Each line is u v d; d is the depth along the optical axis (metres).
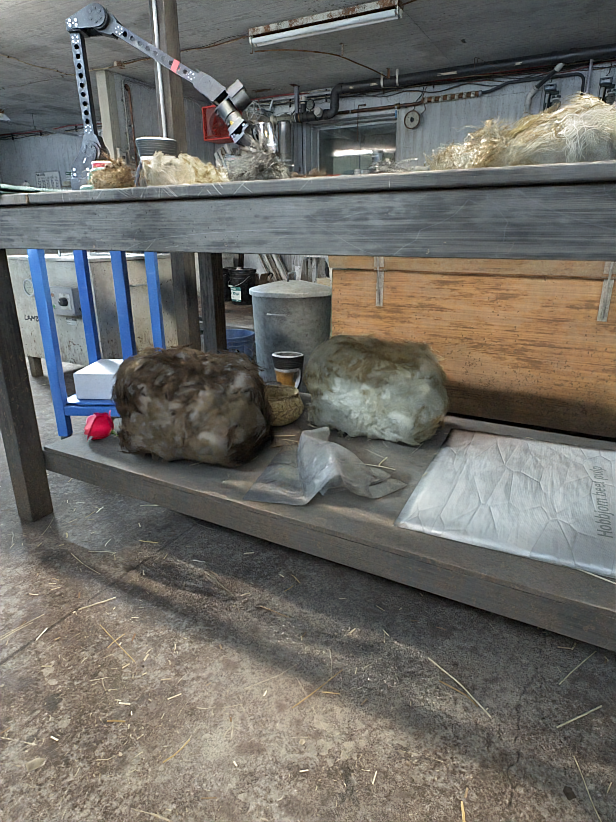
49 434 2.008
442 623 1.035
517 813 0.696
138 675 0.914
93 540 1.315
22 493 1.378
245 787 0.729
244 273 5.502
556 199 0.593
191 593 1.122
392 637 0.999
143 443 1.260
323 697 0.870
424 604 1.088
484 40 4.237
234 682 0.899
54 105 6.387
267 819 0.689
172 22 2.313
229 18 3.804
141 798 0.715
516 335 1.897
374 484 1.172
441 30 4.031
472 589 0.883
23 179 8.326
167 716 0.836
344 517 1.036
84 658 0.950
